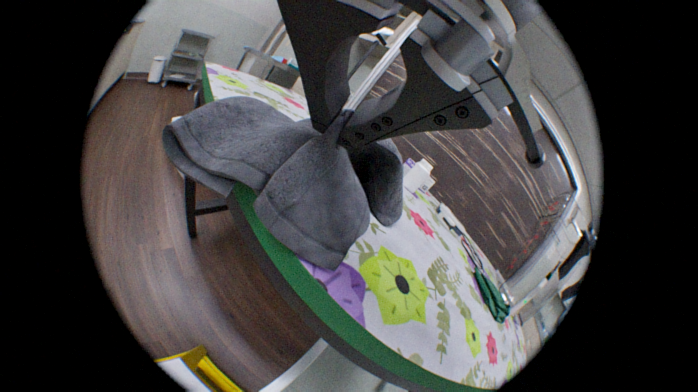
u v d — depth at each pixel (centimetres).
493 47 56.4
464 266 22.7
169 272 32.4
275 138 10.0
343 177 10.8
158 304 17.2
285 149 10.1
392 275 10.8
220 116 10.1
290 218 8.2
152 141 59.8
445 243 25.6
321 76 6.2
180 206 58.1
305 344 47.2
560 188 26.1
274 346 39.2
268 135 10.2
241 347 30.4
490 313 12.9
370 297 8.1
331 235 8.8
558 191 27.2
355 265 9.7
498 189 51.2
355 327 6.3
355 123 8.2
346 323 6.6
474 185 57.9
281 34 168.3
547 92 42.3
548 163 32.2
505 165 48.7
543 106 54.2
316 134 11.7
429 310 9.2
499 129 48.8
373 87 78.7
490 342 6.4
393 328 6.6
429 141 67.6
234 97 12.0
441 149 65.1
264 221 7.6
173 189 59.8
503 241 48.6
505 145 47.9
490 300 14.6
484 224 55.1
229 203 14.1
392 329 6.5
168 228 45.1
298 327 53.8
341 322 6.8
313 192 9.6
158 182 52.6
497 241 50.5
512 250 44.7
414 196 38.8
